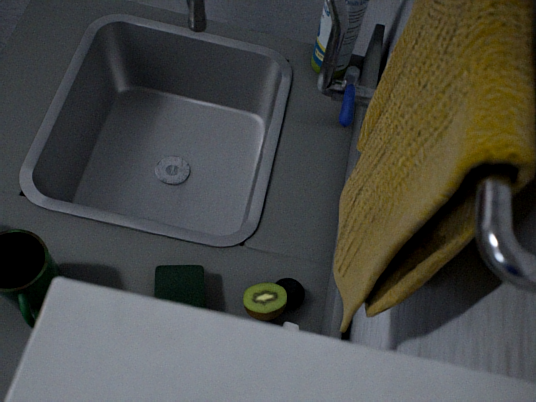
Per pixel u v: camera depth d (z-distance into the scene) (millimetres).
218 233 869
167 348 165
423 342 370
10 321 642
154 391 159
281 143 793
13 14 1614
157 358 163
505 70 186
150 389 159
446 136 211
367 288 309
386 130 330
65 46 820
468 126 183
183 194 891
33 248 627
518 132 173
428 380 171
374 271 288
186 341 167
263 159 773
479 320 288
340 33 573
